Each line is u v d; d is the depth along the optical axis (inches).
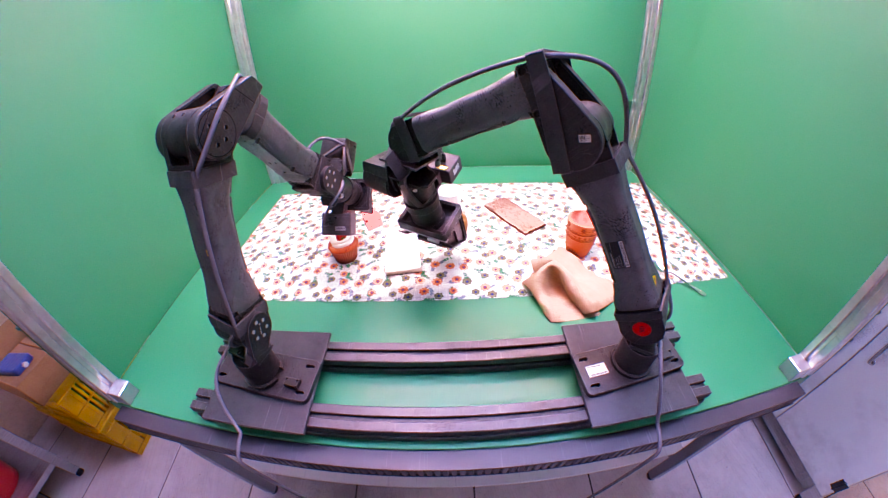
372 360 19.21
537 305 24.64
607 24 34.07
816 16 13.29
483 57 37.28
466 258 29.57
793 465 28.22
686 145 31.77
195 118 10.16
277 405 16.08
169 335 21.73
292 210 38.15
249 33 33.32
